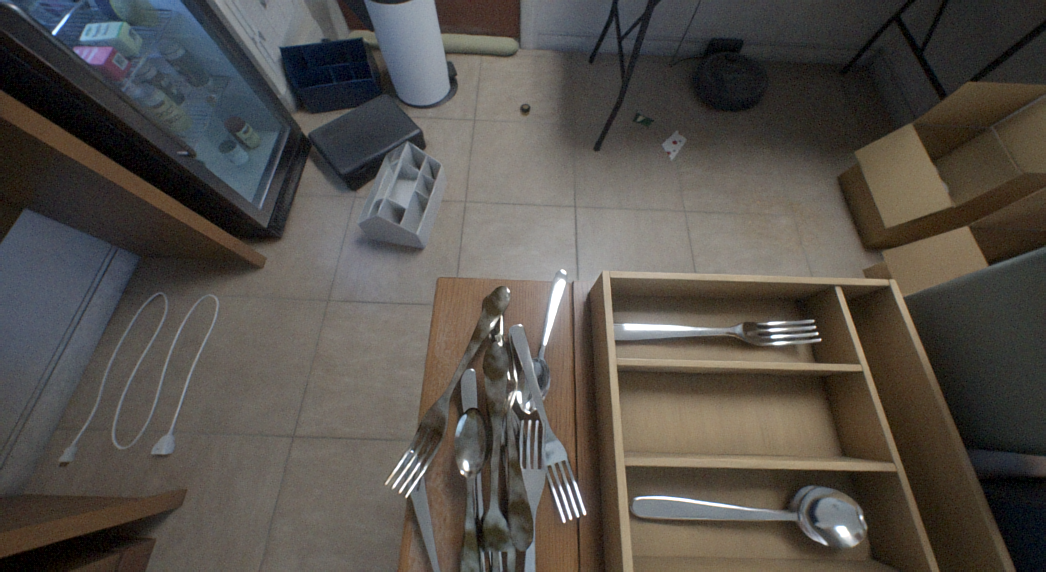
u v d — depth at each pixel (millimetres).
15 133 629
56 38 566
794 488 275
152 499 823
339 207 1248
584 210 1271
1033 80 1077
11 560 742
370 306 1113
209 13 883
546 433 278
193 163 856
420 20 1140
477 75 1518
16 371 883
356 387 1019
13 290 872
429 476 277
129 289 1113
